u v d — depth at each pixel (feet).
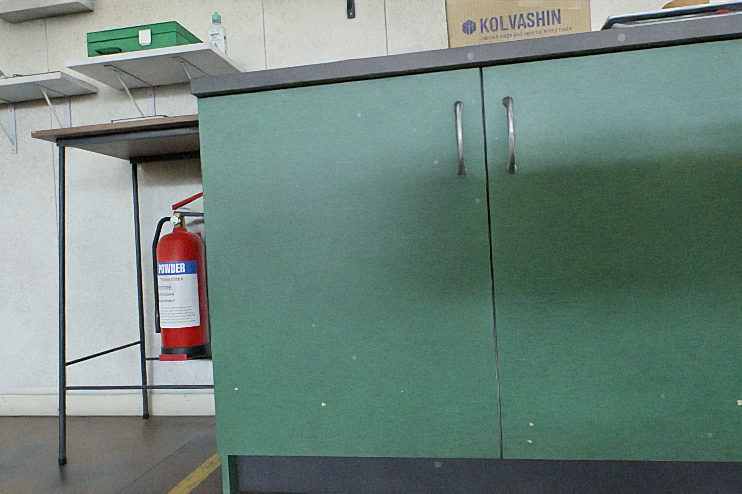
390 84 3.549
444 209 3.501
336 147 3.618
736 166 3.201
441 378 3.522
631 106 3.296
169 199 5.991
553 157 3.380
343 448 3.642
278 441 3.721
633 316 3.313
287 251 3.689
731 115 3.202
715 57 3.212
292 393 3.699
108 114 6.104
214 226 3.778
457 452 3.511
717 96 3.213
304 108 3.653
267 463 3.946
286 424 3.709
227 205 3.759
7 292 6.367
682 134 3.250
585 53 3.343
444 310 3.511
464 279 3.486
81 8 6.039
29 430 5.756
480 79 3.513
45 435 5.556
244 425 3.762
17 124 6.308
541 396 3.415
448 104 3.486
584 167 3.349
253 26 5.791
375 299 3.589
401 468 3.775
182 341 5.403
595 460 3.552
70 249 6.214
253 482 3.967
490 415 3.471
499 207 3.441
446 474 3.722
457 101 3.467
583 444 3.375
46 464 4.742
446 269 3.505
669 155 3.264
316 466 3.882
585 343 3.364
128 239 6.085
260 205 3.717
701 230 3.240
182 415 5.967
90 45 5.317
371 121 3.575
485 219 3.457
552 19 3.794
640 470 3.505
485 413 3.476
